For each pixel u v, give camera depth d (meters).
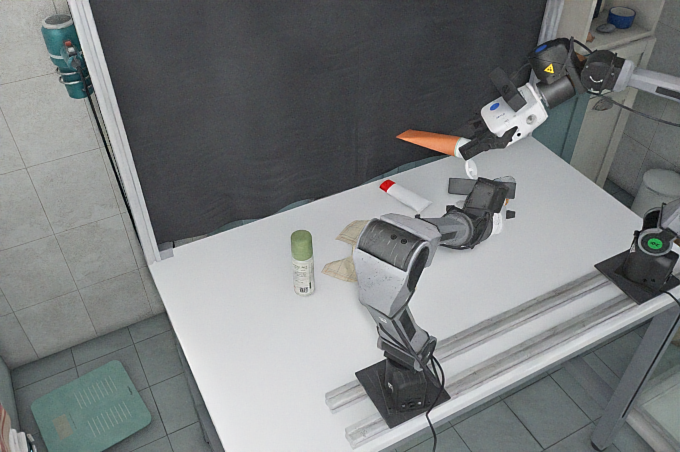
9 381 2.052
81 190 1.841
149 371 2.116
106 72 1.093
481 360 1.214
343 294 1.340
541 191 1.600
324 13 1.272
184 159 1.328
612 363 2.140
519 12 1.532
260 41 1.244
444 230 0.902
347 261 1.395
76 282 2.034
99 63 1.079
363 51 1.375
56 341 2.143
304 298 1.332
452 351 1.198
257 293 1.342
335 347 1.237
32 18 1.500
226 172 1.414
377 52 1.401
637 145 2.695
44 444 1.902
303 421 1.116
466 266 1.402
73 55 1.386
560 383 2.081
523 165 1.683
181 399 2.036
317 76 1.359
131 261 2.092
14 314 1.991
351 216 1.528
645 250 1.246
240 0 1.169
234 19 1.186
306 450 1.075
